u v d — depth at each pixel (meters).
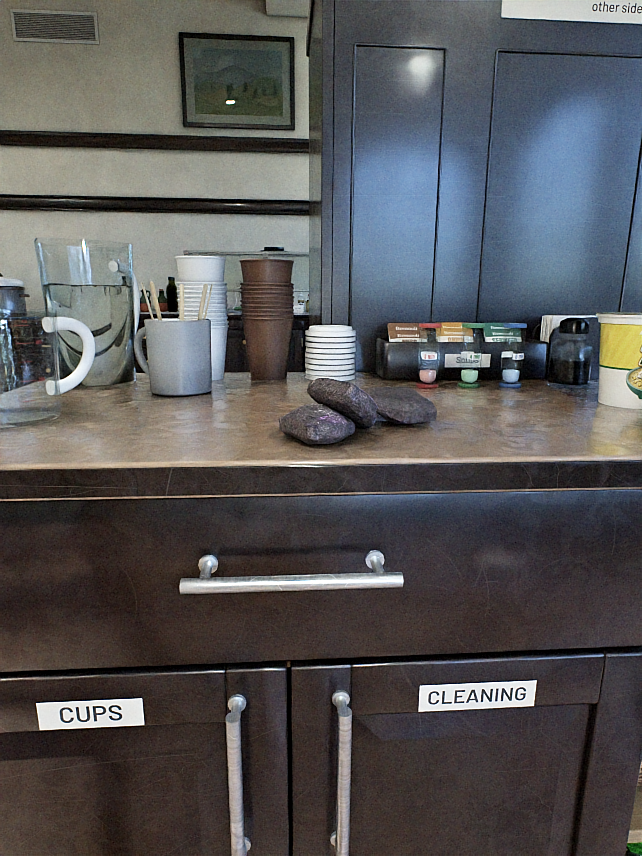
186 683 0.480
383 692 0.498
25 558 0.443
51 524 0.438
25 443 0.464
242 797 0.468
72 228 4.266
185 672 0.479
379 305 0.913
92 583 0.452
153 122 4.131
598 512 0.471
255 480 0.422
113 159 4.171
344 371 0.818
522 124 0.862
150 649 0.471
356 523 0.457
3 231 4.235
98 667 0.472
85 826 0.511
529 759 0.530
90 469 0.411
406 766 0.521
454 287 0.915
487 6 0.819
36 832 0.508
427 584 0.476
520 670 0.503
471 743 0.521
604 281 0.931
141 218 4.285
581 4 0.826
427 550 0.468
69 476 0.411
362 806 0.533
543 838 0.556
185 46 4.017
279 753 0.505
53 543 0.442
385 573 0.430
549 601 0.489
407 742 0.515
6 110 4.041
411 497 0.455
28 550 0.441
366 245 0.888
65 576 0.449
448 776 0.528
